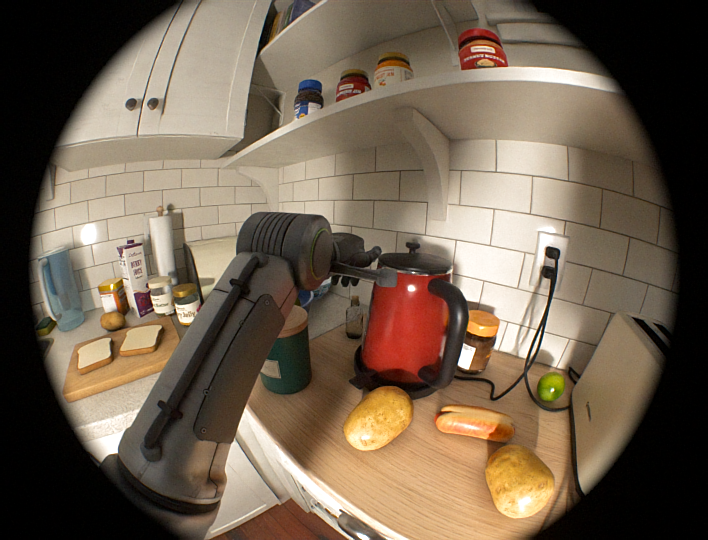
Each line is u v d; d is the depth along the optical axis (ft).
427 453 0.714
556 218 1.012
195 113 1.306
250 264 0.463
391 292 1.015
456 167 1.391
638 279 0.631
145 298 1.596
